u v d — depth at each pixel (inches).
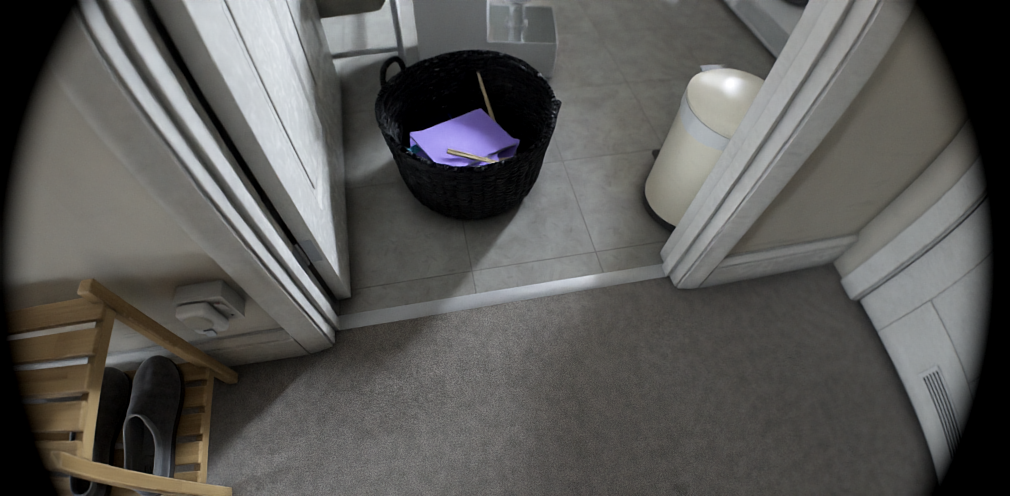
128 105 15.19
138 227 21.43
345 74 59.09
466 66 46.68
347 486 32.99
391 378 37.56
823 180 30.64
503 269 43.40
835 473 33.51
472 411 36.26
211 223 21.91
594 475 33.81
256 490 32.48
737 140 30.15
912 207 34.22
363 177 49.31
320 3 48.63
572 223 46.50
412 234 45.38
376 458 34.16
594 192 48.78
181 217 20.75
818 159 28.10
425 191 42.54
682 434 35.48
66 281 23.73
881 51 19.37
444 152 43.66
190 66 18.88
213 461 33.41
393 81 43.15
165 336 27.82
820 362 38.74
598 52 62.72
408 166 39.90
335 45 62.81
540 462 34.28
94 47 12.89
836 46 20.46
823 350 39.36
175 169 18.44
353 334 39.57
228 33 21.02
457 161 43.10
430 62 45.48
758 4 64.07
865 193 33.75
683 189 41.18
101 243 21.75
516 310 41.11
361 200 47.59
